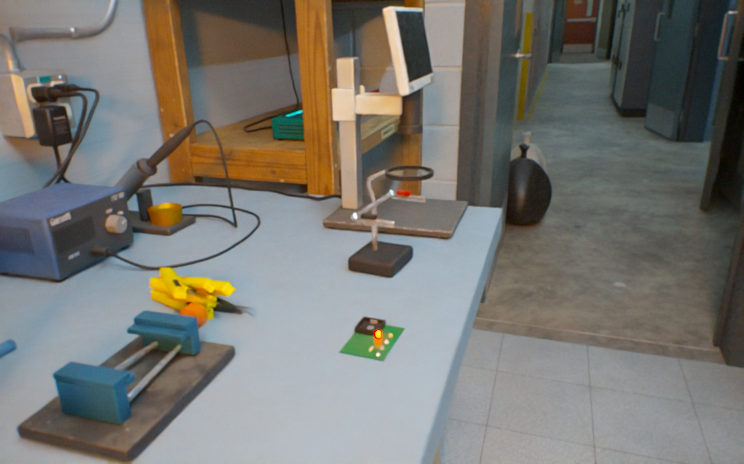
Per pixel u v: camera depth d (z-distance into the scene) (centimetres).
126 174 95.1
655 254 303.0
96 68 116.3
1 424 50.5
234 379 55.9
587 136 600.8
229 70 161.9
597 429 175.9
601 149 541.3
